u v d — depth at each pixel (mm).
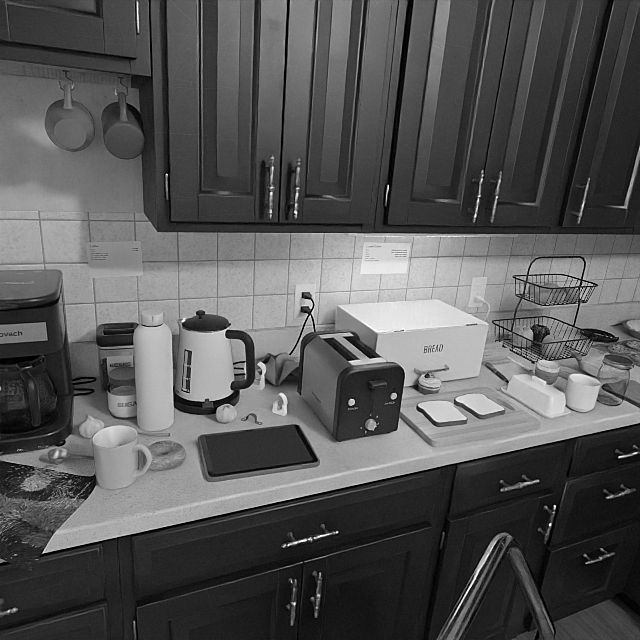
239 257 1478
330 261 1601
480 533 1362
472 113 1266
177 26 947
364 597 1250
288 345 1620
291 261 1548
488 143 1308
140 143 1038
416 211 1288
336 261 1610
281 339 1602
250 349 1246
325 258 1592
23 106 1160
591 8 1297
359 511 1142
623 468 1549
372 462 1114
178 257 1409
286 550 1092
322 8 1045
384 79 1161
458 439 1203
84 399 1285
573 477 1476
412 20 1122
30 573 875
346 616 1246
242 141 1067
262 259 1510
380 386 1131
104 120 1032
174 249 1397
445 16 1153
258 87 1040
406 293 1761
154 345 1100
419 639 1434
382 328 1412
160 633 1029
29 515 885
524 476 1337
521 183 1395
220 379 1259
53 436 1065
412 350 1440
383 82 1142
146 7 935
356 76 1121
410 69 1157
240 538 1031
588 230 1584
